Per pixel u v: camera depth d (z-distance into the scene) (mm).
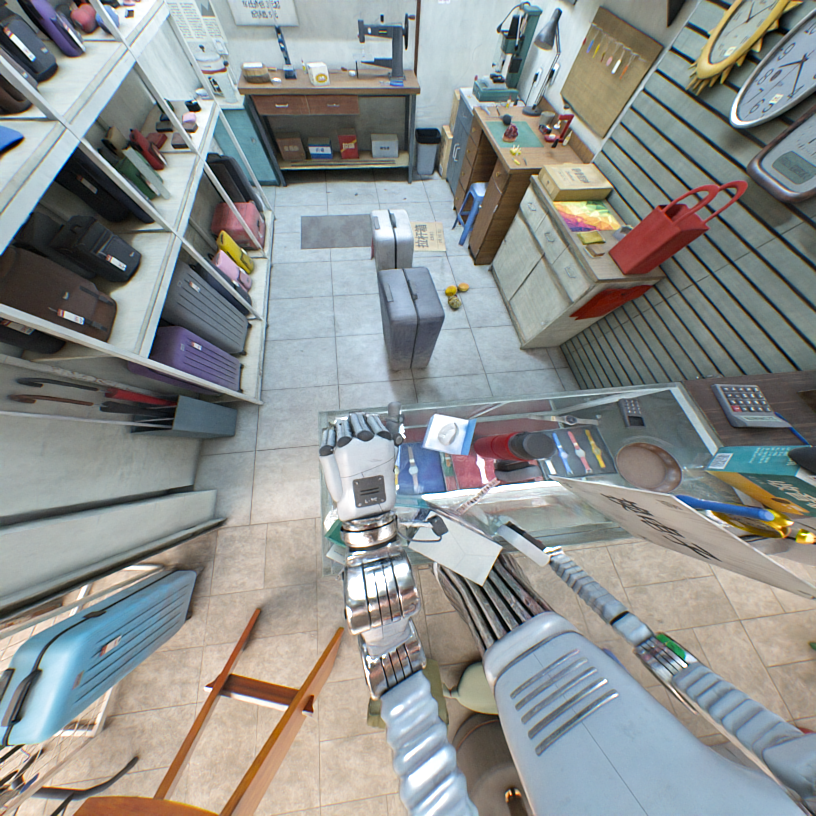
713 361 1029
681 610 1273
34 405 843
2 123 707
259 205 2175
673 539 440
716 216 964
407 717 277
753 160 823
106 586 1249
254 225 1973
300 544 1344
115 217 1078
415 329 1153
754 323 904
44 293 699
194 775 1011
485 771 915
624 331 1388
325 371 1771
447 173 2649
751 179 861
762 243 857
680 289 1104
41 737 691
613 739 277
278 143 2398
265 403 1662
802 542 457
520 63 1783
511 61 1776
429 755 255
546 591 1290
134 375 1195
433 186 2724
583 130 1509
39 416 793
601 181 1327
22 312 588
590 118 1439
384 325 1469
